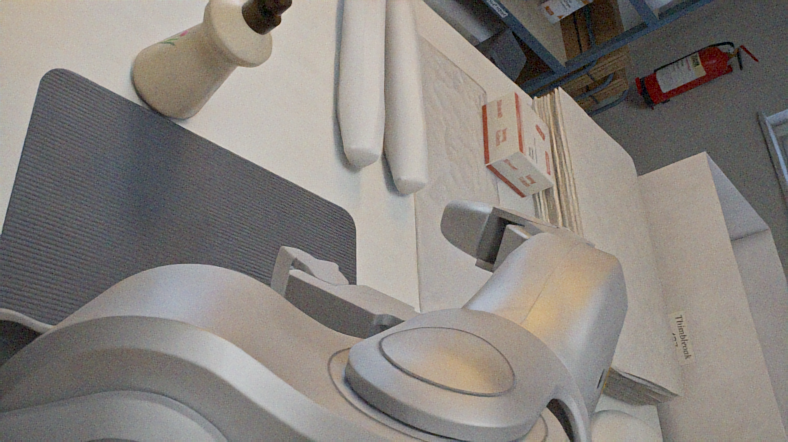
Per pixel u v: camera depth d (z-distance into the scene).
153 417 0.105
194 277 0.135
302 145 0.820
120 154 0.615
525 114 1.207
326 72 0.906
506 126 1.173
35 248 0.528
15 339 0.149
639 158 3.431
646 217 1.577
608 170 1.399
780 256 2.862
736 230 1.886
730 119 3.200
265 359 0.116
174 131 0.671
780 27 3.196
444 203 1.026
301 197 0.782
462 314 0.160
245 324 0.122
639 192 1.515
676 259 1.499
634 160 3.445
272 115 0.796
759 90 3.158
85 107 0.603
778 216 2.921
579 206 1.210
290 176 0.786
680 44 3.501
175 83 0.634
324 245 0.786
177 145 0.668
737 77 3.247
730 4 3.380
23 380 0.107
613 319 0.198
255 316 0.128
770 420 1.282
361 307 0.201
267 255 0.713
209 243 0.660
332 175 0.846
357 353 0.129
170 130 0.668
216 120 0.725
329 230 0.801
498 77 1.346
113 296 0.125
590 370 0.179
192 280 0.133
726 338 1.380
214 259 0.658
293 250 0.249
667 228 1.536
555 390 0.147
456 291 0.972
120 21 0.669
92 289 0.553
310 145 0.832
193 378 0.109
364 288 0.221
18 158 0.546
